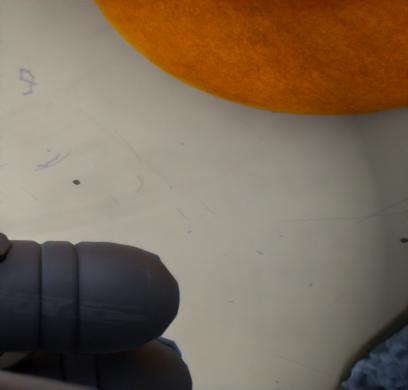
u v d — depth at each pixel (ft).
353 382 0.765
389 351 0.712
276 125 0.615
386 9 0.435
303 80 0.467
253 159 0.646
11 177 0.742
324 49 0.451
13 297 0.303
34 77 0.648
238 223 0.703
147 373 0.360
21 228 0.792
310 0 0.452
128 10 0.469
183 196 0.698
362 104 0.477
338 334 0.774
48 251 0.316
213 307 0.798
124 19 0.479
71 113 0.665
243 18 0.453
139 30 0.479
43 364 0.365
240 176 0.663
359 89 0.462
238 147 0.641
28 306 0.303
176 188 0.693
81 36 0.606
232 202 0.687
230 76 0.481
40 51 0.627
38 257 0.314
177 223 0.725
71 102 0.656
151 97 0.629
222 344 0.838
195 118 0.632
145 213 0.727
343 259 0.699
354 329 0.762
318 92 0.472
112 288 0.305
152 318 0.312
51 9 0.596
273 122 0.614
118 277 0.308
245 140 0.634
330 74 0.459
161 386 0.360
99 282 0.306
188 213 0.711
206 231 0.722
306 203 0.664
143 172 0.691
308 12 0.450
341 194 0.647
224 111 0.620
